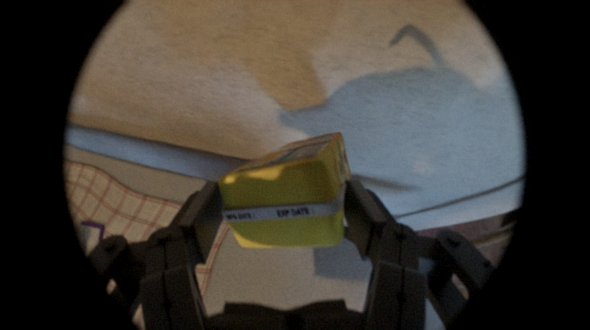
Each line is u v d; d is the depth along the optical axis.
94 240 0.260
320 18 0.139
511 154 0.230
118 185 0.301
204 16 0.151
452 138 0.233
